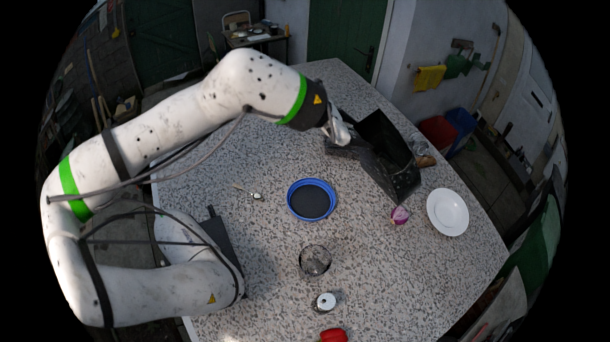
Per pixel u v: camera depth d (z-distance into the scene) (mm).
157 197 916
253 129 1160
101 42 1730
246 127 1168
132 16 1882
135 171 350
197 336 607
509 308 603
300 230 867
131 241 339
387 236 859
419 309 684
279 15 2371
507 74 1878
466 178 2142
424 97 1672
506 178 2173
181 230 552
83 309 134
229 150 1077
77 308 120
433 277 754
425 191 984
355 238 854
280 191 961
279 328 655
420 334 623
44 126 1377
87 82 1973
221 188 957
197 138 442
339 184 991
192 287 384
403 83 1421
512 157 2059
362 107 1299
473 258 786
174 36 2512
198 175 989
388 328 651
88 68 1771
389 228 879
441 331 617
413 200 955
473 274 743
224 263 528
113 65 2125
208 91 374
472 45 1397
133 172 346
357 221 895
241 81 330
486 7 1075
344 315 686
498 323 573
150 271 335
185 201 911
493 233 849
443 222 885
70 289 129
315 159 1063
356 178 1012
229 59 321
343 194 963
